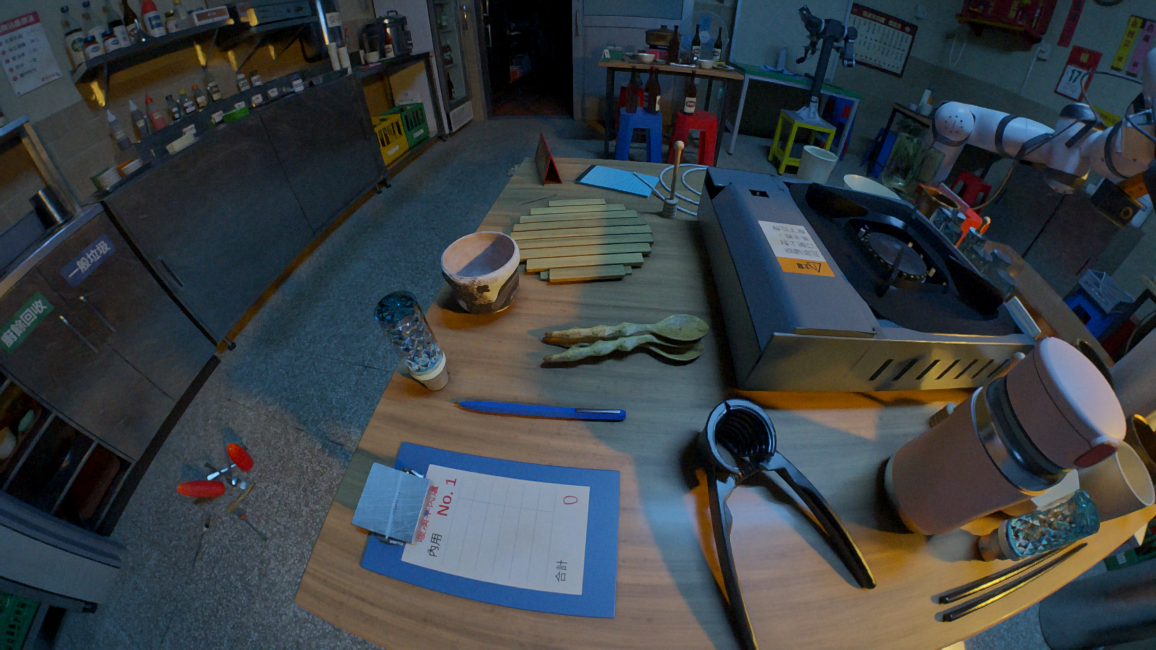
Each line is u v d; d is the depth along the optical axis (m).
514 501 0.201
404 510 0.183
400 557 0.166
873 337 0.200
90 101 0.513
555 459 0.226
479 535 0.183
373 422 0.238
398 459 0.216
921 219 0.339
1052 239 1.123
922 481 0.151
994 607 0.102
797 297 0.220
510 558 0.174
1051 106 1.142
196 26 0.784
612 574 0.168
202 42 0.927
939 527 0.138
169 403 0.762
